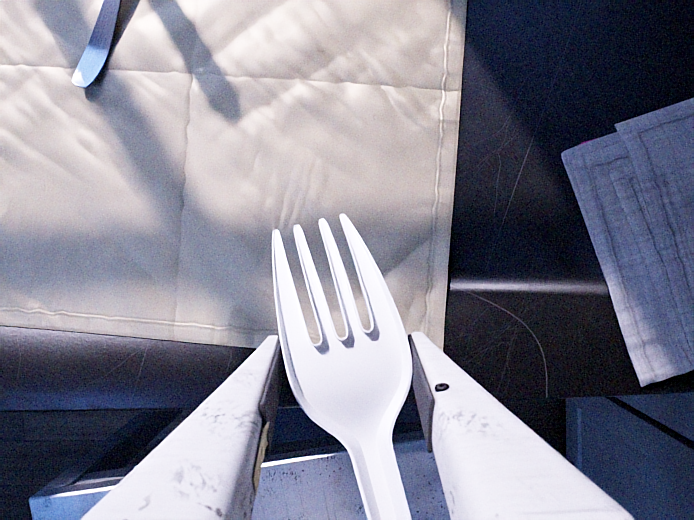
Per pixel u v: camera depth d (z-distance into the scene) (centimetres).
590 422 101.1
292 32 30.0
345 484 35.2
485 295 30.3
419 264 30.2
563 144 30.0
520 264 30.2
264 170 30.3
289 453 36.5
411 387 30.5
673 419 72.7
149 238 30.5
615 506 7.4
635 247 29.5
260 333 30.5
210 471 8.5
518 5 29.8
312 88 30.1
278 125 30.2
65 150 30.5
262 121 30.2
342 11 30.0
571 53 29.8
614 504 7.5
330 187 30.2
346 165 30.2
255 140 30.2
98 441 124.8
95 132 30.4
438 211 30.1
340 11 30.0
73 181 30.5
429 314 30.3
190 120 30.3
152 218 30.5
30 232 30.7
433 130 30.0
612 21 29.7
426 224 30.2
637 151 29.1
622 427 87.2
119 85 30.3
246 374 12.0
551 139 30.0
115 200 30.5
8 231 30.7
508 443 9.0
